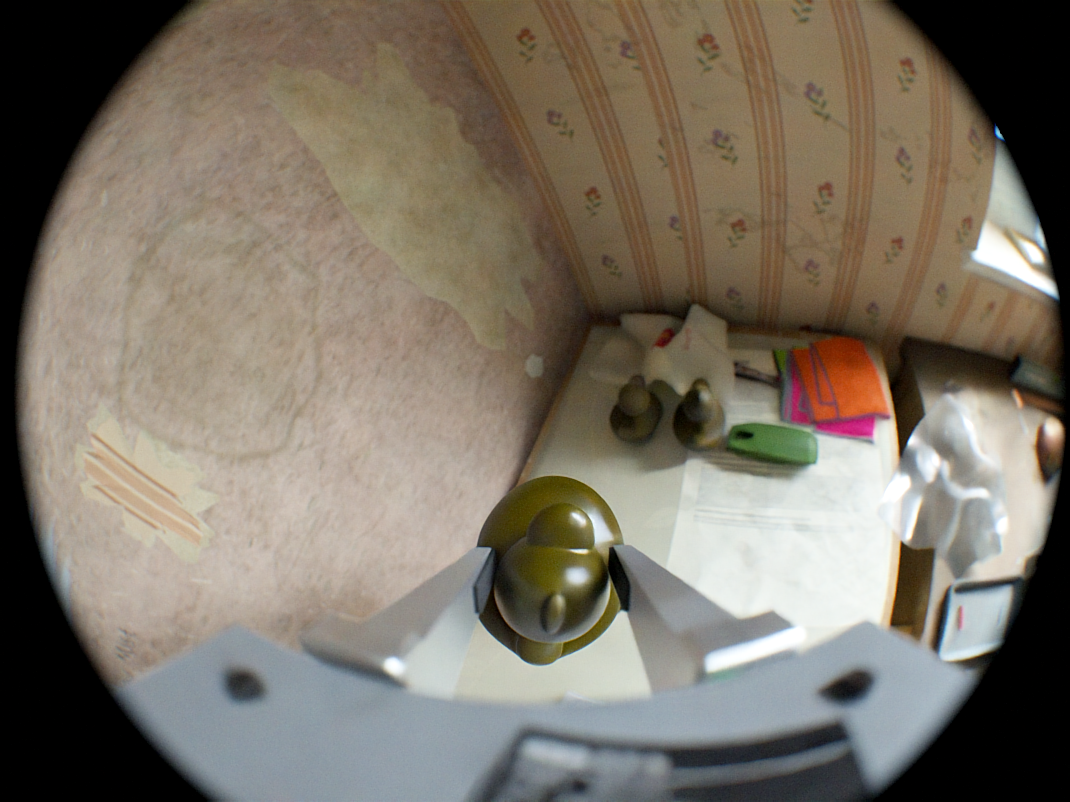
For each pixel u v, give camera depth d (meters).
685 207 0.406
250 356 0.192
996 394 0.171
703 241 0.439
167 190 0.098
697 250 0.457
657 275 0.533
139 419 0.111
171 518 0.129
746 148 0.290
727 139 0.293
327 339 0.250
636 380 0.430
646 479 0.422
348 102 0.202
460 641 0.069
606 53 0.256
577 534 0.103
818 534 0.279
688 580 0.323
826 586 0.240
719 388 0.439
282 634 0.200
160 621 0.093
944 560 0.153
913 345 0.317
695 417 0.377
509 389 0.487
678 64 0.237
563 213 0.502
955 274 0.197
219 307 0.163
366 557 0.296
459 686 0.327
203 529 0.153
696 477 0.394
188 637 0.113
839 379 0.349
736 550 0.319
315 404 0.247
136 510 0.101
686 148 0.330
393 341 0.312
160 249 0.109
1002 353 0.172
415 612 0.060
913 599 0.182
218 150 0.122
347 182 0.233
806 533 0.288
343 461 0.274
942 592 0.132
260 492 0.202
